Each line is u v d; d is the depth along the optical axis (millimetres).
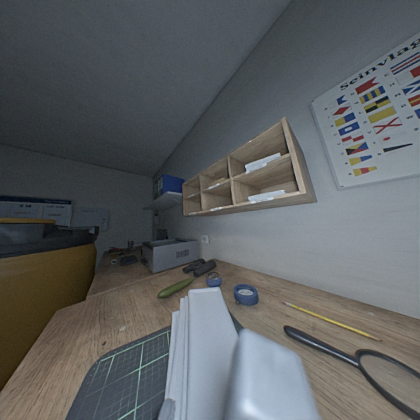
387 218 310
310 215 432
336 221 380
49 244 680
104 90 846
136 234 1964
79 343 249
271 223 536
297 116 485
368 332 242
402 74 302
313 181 432
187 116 1080
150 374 189
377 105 329
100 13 544
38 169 1425
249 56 698
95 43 631
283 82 537
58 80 777
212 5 538
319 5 453
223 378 162
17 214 1259
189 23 583
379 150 322
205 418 130
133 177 2119
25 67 709
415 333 236
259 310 317
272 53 588
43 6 520
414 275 277
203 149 1016
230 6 542
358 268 340
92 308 359
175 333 235
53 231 761
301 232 449
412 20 301
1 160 1272
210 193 613
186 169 1243
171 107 991
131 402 160
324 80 427
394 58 313
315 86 446
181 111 1030
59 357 224
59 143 1334
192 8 543
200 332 217
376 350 209
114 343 246
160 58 699
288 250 478
